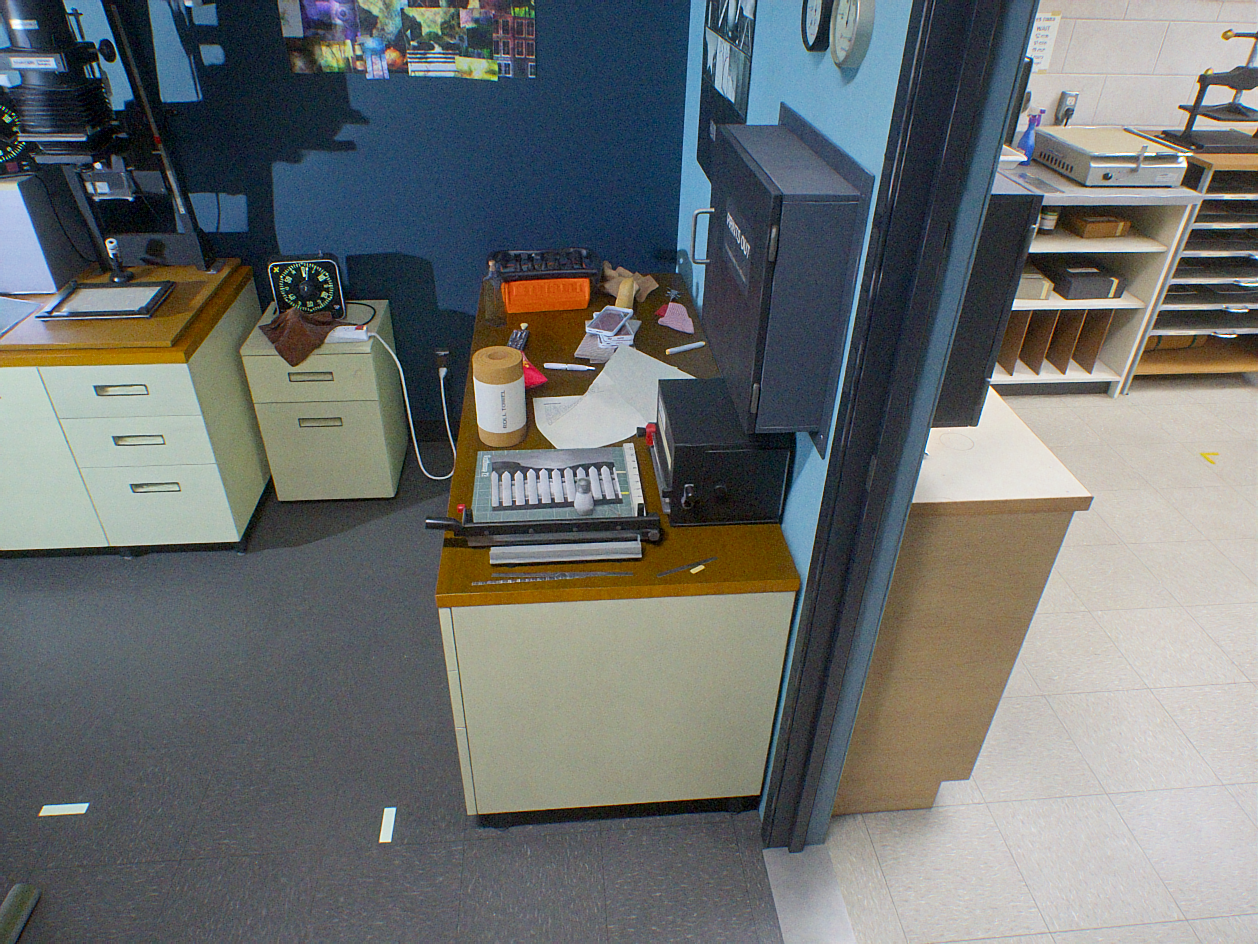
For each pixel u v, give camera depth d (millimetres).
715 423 1591
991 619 1631
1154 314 3503
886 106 1098
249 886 1775
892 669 1685
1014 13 969
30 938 1674
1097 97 3553
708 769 1808
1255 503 3044
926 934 1726
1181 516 2966
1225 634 2477
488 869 1821
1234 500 3057
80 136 2105
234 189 2675
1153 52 3473
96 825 1882
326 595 2526
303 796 1958
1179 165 3171
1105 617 2526
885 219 1095
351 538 2754
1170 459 3280
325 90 2542
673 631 1568
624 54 2565
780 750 1708
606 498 1662
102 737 2080
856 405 1246
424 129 2630
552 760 1742
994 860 1865
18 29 1994
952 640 1654
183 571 2599
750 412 1370
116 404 2282
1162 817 1964
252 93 2528
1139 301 3478
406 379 3101
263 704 2178
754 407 1355
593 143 2701
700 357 2263
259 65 2488
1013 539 1520
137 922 1706
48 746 2054
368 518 2845
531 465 1753
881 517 1351
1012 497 1473
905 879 1824
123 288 2471
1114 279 3459
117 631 2381
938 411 1403
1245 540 2859
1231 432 3467
